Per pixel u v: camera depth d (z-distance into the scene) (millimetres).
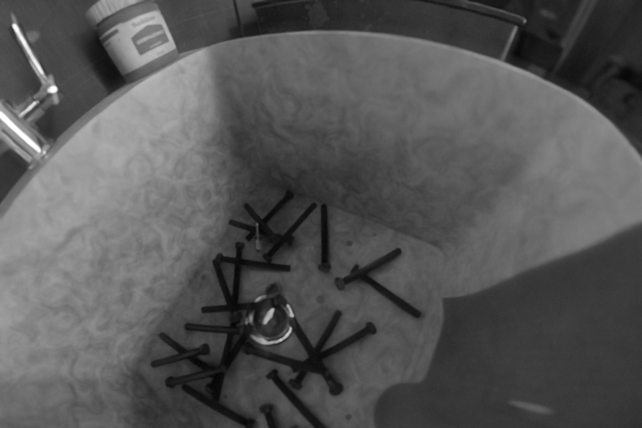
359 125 234
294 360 241
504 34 152
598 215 64
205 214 348
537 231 126
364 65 171
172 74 199
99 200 176
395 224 350
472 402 107
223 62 237
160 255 282
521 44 1264
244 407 232
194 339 296
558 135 103
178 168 267
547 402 52
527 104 109
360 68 175
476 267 212
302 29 302
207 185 330
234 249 385
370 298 307
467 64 119
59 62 124
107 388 177
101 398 154
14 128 85
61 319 146
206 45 313
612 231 52
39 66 87
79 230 161
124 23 126
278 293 312
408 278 315
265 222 398
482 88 126
